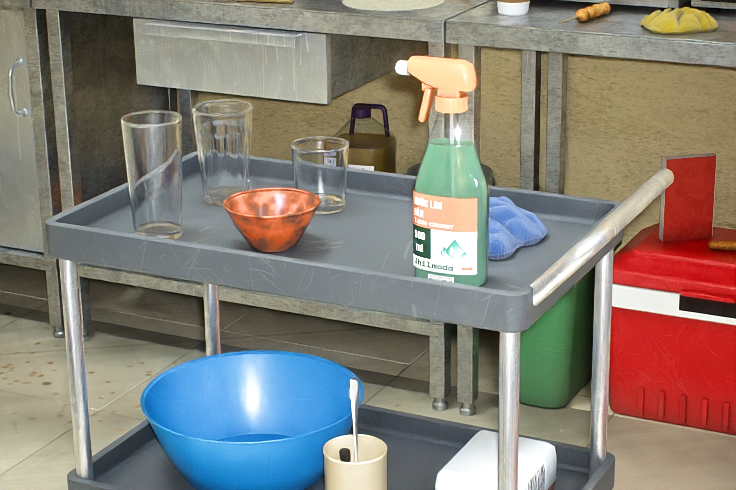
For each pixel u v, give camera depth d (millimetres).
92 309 4016
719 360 3231
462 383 3364
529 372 3396
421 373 3604
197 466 1989
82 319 3783
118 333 3858
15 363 3694
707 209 3336
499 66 3749
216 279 1820
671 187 3301
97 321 3938
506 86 3756
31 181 3760
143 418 3397
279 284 1783
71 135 3648
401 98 3890
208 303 2250
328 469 1890
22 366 3677
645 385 3327
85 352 3748
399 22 3142
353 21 3187
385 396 3486
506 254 1849
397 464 2109
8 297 4107
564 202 1981
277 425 2198
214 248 1813
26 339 3832
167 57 3420
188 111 4096
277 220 1839
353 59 3364
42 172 3703
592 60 3642
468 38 3086
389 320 3396
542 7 3211
